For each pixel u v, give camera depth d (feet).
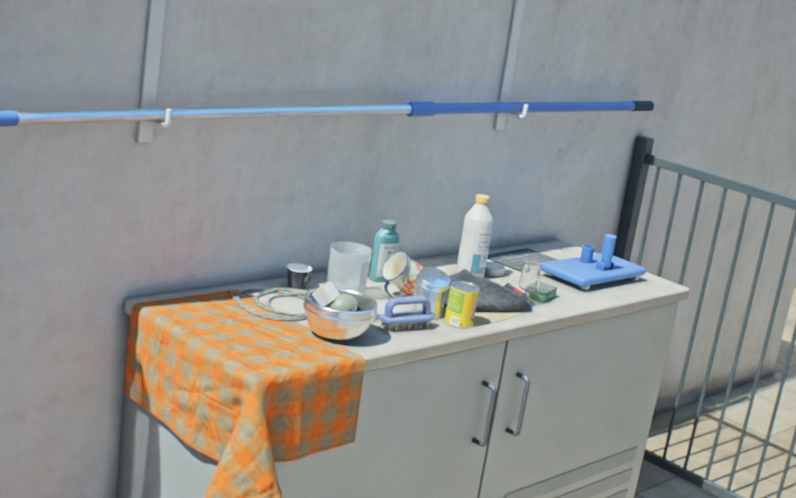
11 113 8.238
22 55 8.406
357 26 10.517
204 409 8.905
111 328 9.682
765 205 16.856
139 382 9.566
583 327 11.228
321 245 11.036
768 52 15.629
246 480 8.411
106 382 9.811
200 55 9.469
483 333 10.094
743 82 15.401
